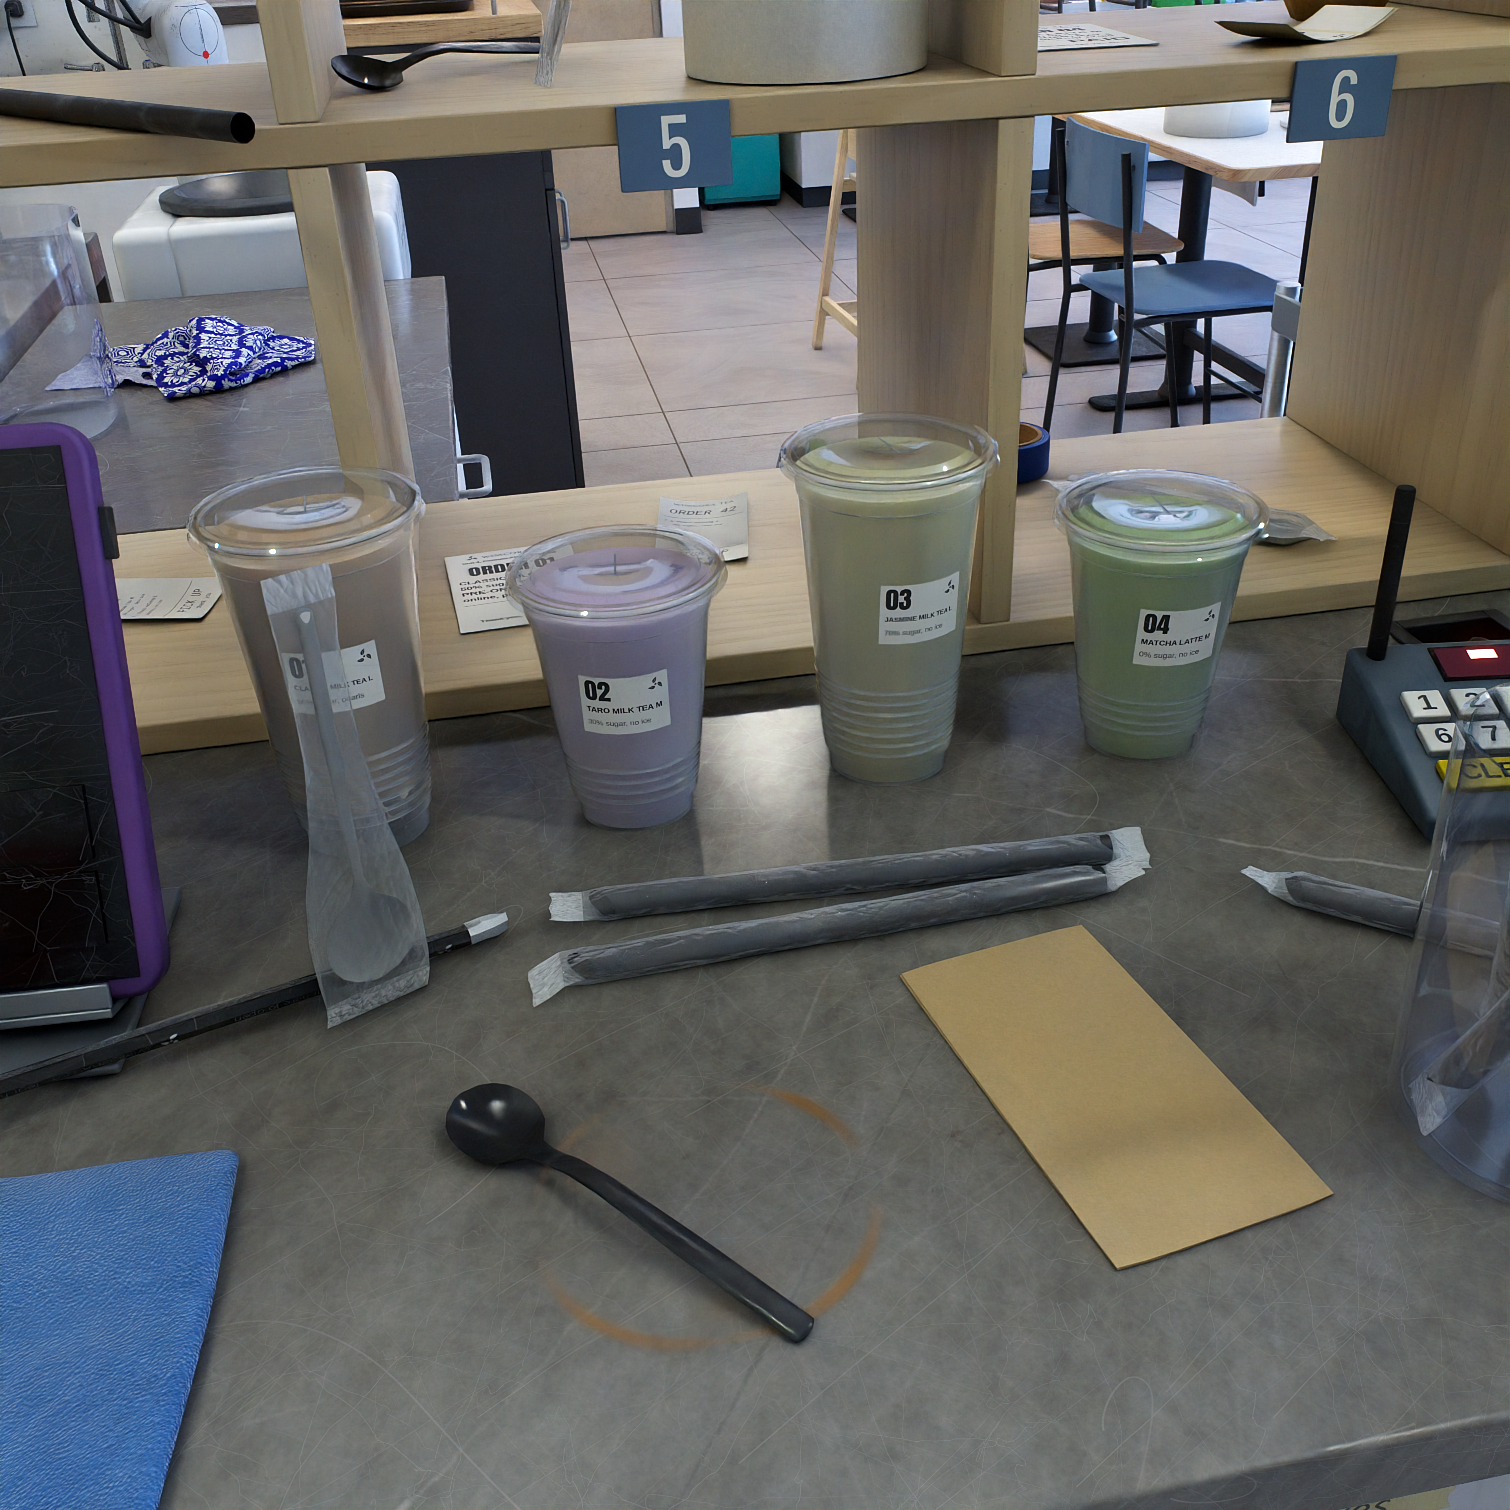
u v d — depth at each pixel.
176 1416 0.446
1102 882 0.655
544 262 3.074
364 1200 0.526
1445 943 0.624
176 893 0.678
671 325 5.009
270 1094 0.573
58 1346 0.470
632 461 3.883
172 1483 0.435
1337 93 0.742
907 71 0.732
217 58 2.135
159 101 0.756
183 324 1.622
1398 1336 0.462
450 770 0.775
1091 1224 0.502
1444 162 0.919
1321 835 0.695
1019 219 0.748
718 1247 0.502
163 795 0.765
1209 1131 0.536
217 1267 0.496
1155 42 0.800
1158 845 0.693
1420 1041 0.575
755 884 0.660
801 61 0.708
